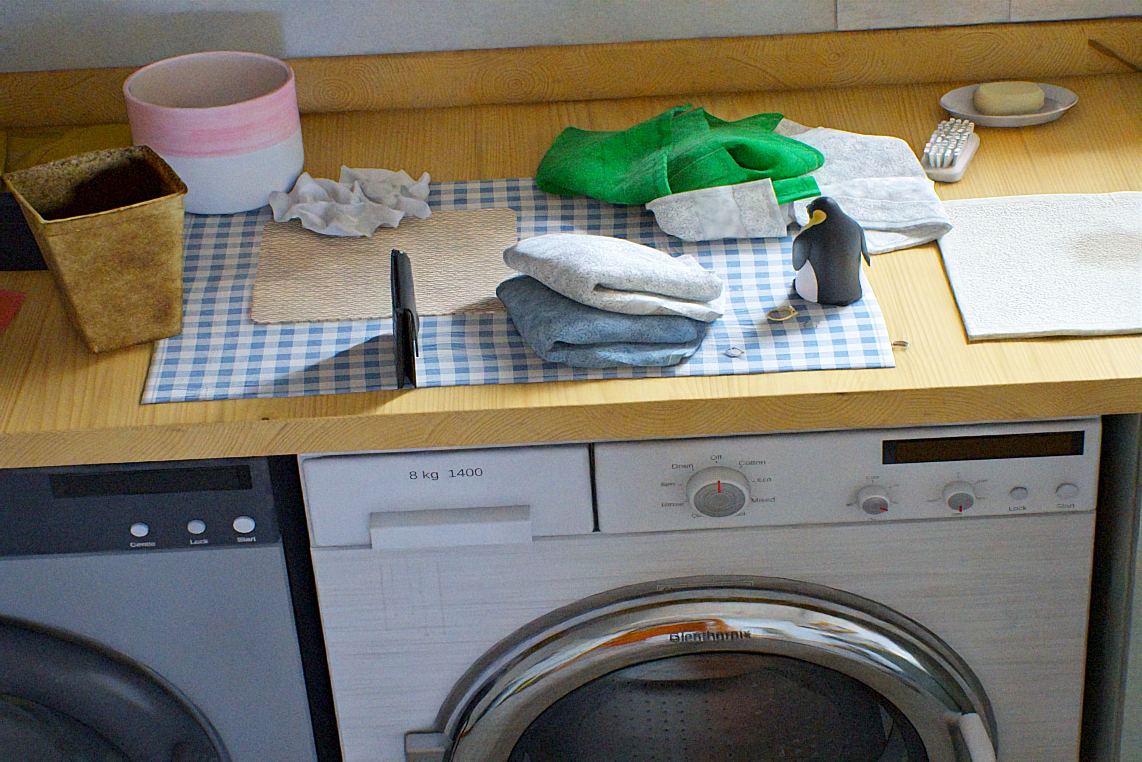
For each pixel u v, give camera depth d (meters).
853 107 2.513
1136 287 2.169
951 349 2.101
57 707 2.239
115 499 2.157
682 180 2.291
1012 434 2.128
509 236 2.302
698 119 2.383
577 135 2.448
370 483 2.142
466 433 2.065
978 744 2.236
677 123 2.388
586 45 2.531
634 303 2.101
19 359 2.155
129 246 2.099
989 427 2.128
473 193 2.385
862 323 2.142
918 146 2.432
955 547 2.201
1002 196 2.334
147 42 2.528
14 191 2.108
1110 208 2.295
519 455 2.130
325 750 2.415
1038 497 2.168
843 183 2.305
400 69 2.529
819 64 2.537
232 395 2.086
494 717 2.241
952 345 2.107
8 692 2.229
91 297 2.119
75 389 2.108
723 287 2.196
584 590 2.219
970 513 2.176
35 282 2.273
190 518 2.170
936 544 2.199
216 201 2.344
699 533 2.186
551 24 2.527
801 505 2.166
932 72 2.545
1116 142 2.420
